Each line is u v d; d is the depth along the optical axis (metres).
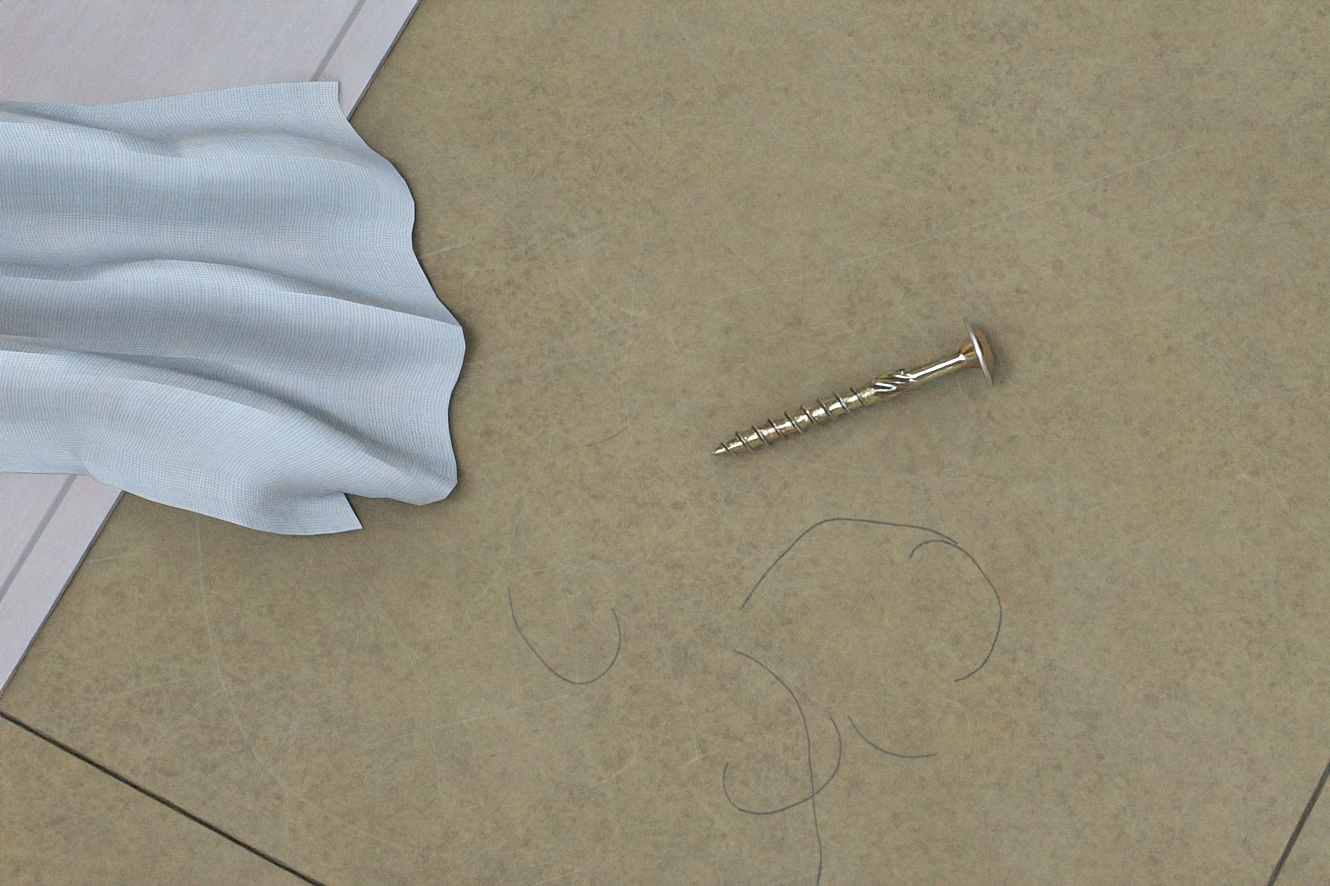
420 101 0.947
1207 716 0.903
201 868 0.897
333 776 0.902
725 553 0.915
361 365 0.921
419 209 0.940
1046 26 0.950
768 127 0.944
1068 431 0.922
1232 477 0.919
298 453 0.875
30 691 0.908
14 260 0.930
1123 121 0.943
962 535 0.916
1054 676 0.906
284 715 0.906
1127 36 0.949
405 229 0.933
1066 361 0.927
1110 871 0.894
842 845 0.896
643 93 0.947
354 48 0.947
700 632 0.910
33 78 0.946
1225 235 0.935
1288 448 0.920
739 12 0.952
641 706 0.906
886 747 0.902
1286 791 0.898
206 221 0.929
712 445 0.923
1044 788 0.899
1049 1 0.952
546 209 0.939
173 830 0.899
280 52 0.947
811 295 0.932
